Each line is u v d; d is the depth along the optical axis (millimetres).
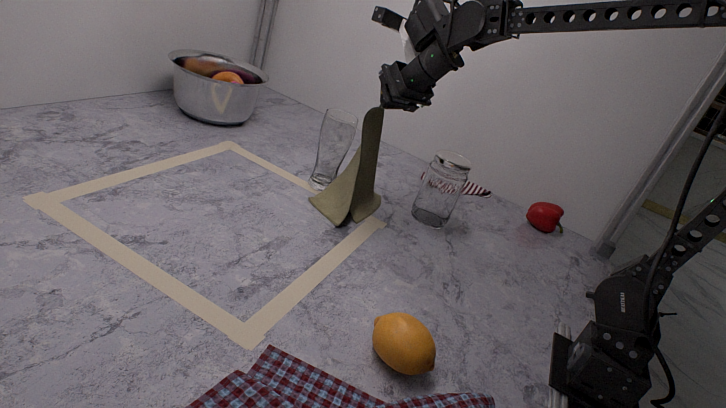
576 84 1149
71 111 961
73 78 984
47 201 686
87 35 967
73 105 988
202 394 492
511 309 828
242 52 1452
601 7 583
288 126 1287
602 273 1088
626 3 563
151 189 802
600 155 1178
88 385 460
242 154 1038
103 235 660
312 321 643
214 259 692
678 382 2210
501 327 771
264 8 1422
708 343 2653
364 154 879
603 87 1126
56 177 745
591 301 949
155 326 550
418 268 851
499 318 792
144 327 544
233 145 1064
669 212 4756
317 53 1431
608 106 1134
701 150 519
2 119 848
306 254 779
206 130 1091
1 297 516
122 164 843
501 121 1258
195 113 1093
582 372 635
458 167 935
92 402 446
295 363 566
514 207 1289
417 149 1391
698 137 4408
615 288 606
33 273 560
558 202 1262
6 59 845
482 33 680
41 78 922
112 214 709
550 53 1152
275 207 881
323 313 664
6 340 473
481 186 1342
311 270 744
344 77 1418
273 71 1521
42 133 849
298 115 1397
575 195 1237
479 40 689
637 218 4411
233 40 1387
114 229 680
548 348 760
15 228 616
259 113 1306
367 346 634
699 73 1032
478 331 741
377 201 1032
